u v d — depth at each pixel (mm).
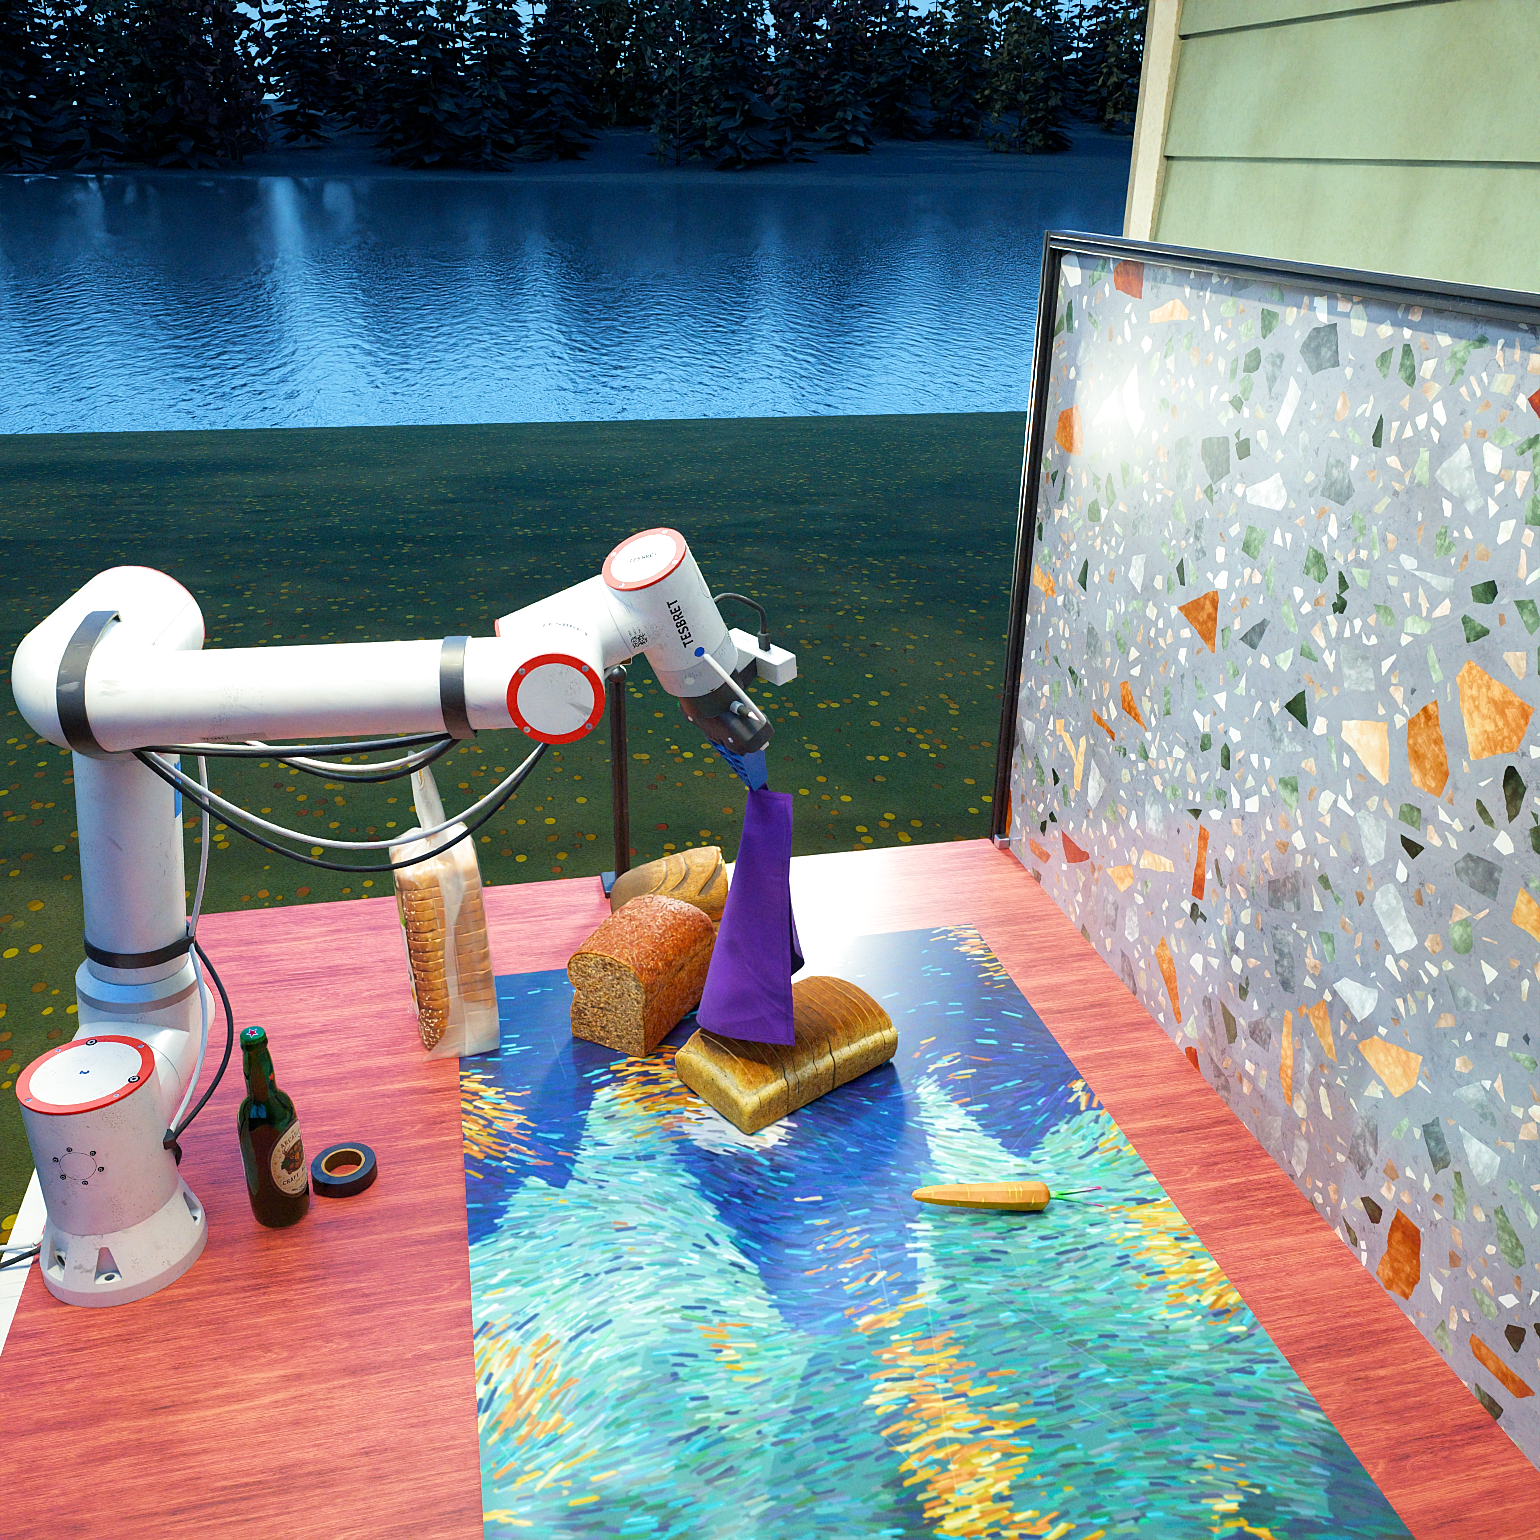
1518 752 1100
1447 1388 1219
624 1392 1200
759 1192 1432
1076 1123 1541
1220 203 1836
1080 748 1876
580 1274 1325
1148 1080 1618
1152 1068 1640
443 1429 1166
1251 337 1410
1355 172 1561
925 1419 1179
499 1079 1599
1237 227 1798
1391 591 1232
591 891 2010
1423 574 1190
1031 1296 1307
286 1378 1211
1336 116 1579
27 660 1108
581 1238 1368
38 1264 1330
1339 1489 1122
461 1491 1112
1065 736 1919
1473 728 1146
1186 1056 1661
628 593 1192
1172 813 1646
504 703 1119
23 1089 1238
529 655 1108
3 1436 1153
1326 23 1593
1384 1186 1311
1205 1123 1548
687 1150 1490
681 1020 1712
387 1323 1269
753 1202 1418
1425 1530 1092
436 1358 1234
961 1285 1318
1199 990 1618
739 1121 1510
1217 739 1535
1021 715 2063
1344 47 1562
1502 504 1095
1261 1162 1489
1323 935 1373
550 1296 1299
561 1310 1283
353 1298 1296
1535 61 1289
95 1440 1151
